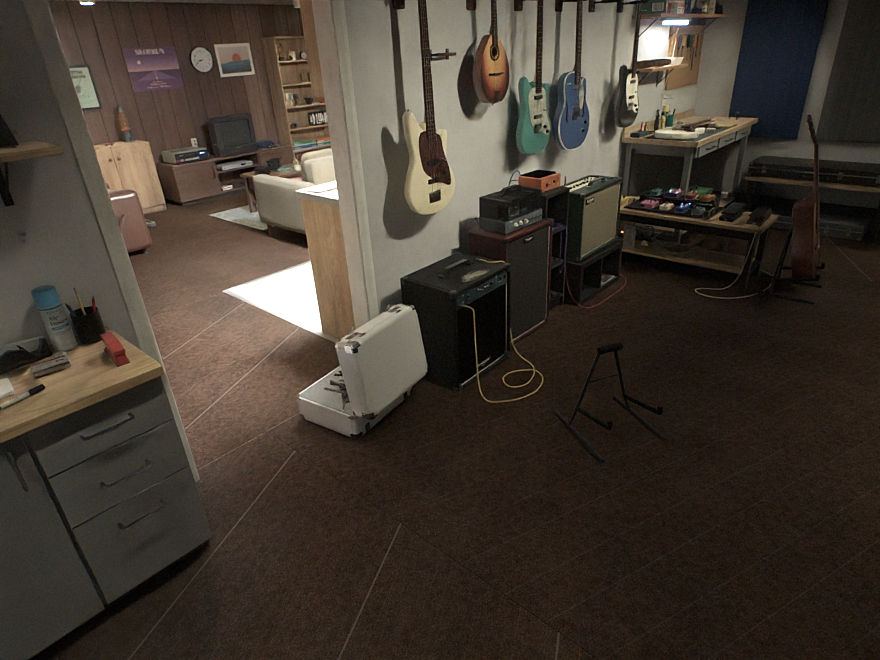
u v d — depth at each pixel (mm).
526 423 2625
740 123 4847
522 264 3155
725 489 2186
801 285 3897
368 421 2604
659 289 3949
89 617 1720
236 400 2918
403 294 2843
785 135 5022
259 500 2251
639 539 1987
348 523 2118
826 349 3104
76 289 1841
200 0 6577
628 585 1822
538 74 3162
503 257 3002
